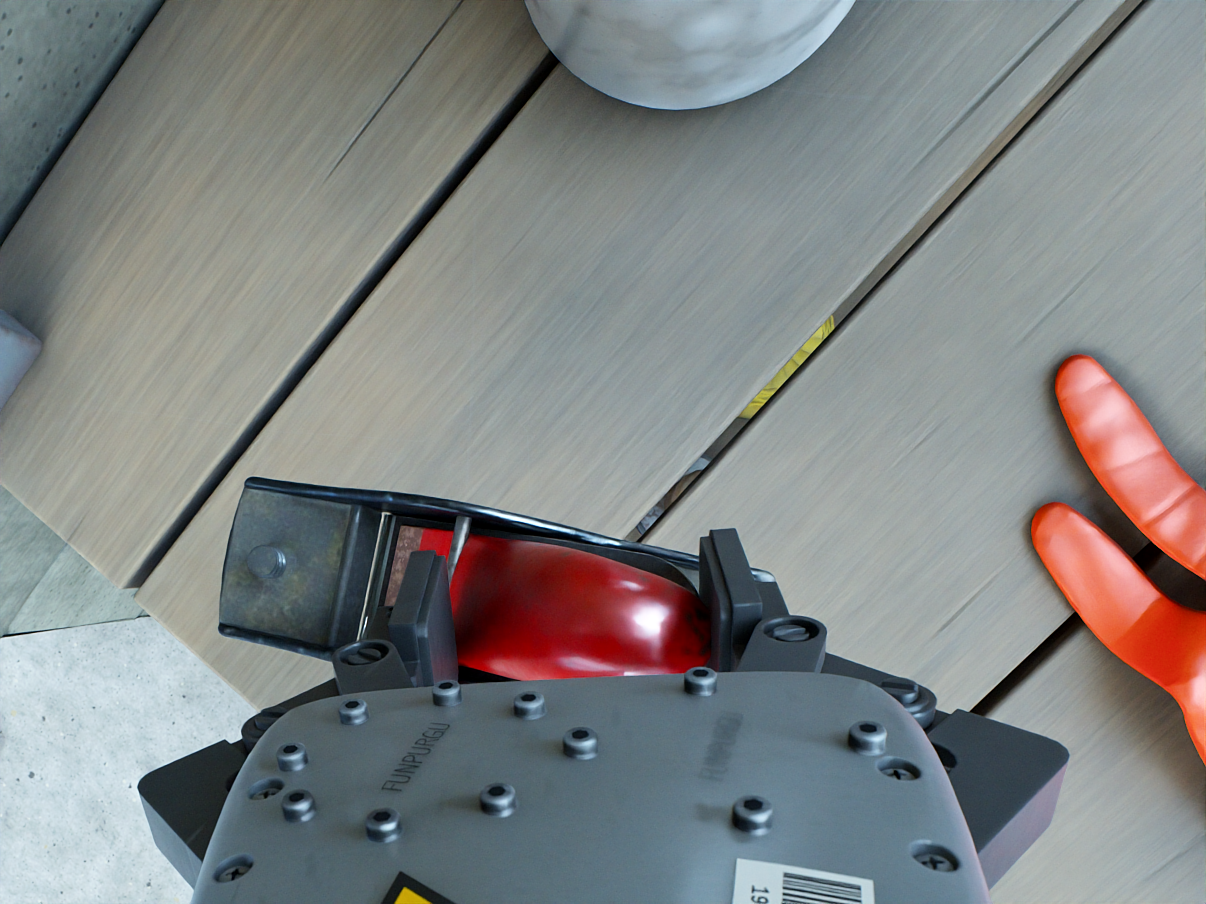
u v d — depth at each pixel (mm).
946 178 259
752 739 134
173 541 358
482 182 290
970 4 247
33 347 329
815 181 268
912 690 158
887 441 282
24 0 261
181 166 309
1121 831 293
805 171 268
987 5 246
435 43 281
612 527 308
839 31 256
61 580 626
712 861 114
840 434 285
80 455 343
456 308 302
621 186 281
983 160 707
